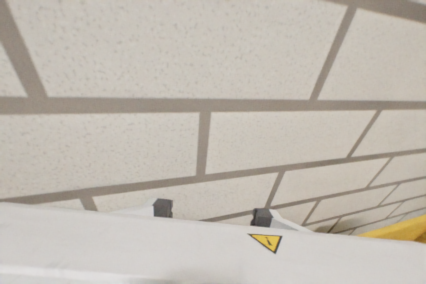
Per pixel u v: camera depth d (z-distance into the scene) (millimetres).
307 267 61
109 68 140
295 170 294
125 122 169
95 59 135
